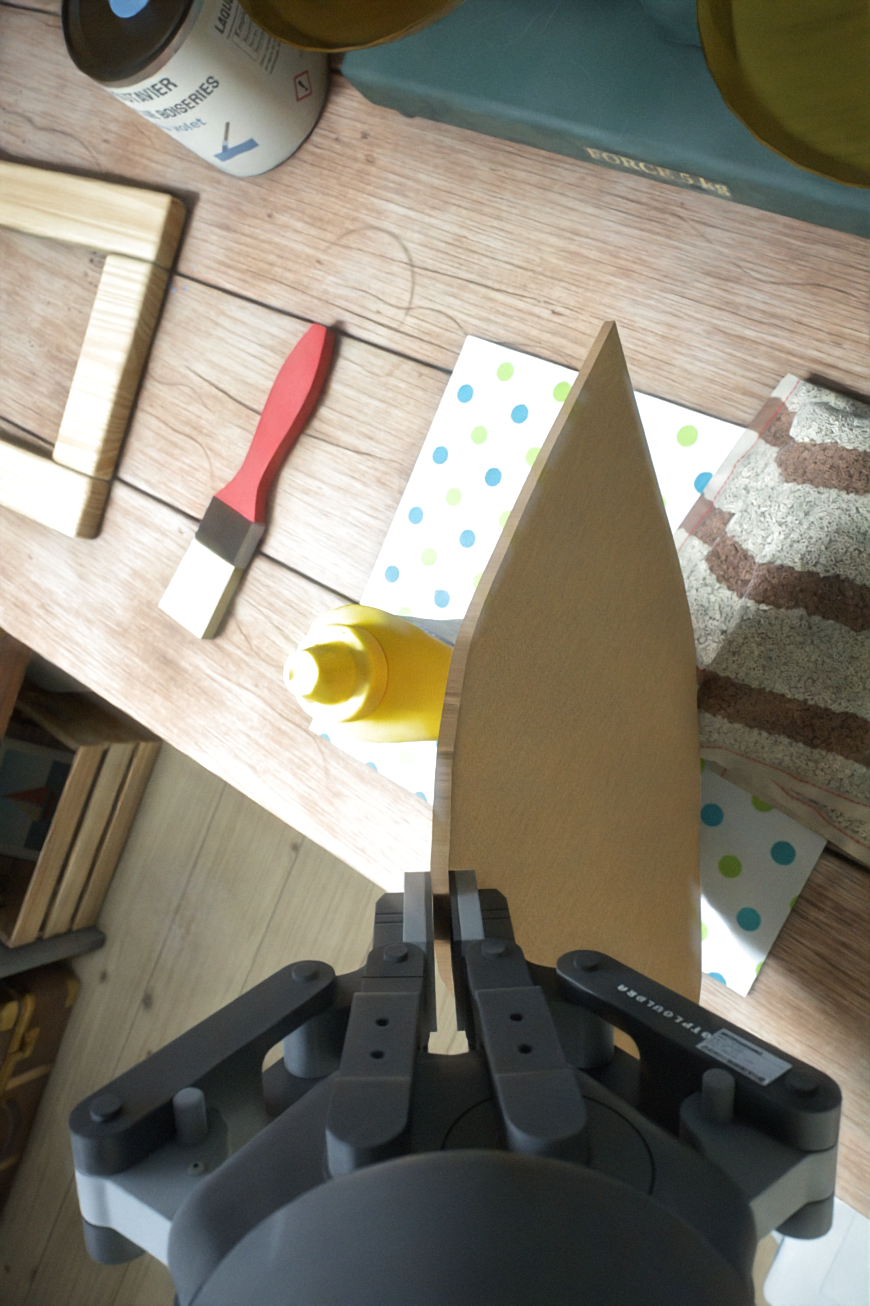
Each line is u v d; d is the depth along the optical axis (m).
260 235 0.636
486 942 0.202
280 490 0.624
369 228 0.595
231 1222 0.136
